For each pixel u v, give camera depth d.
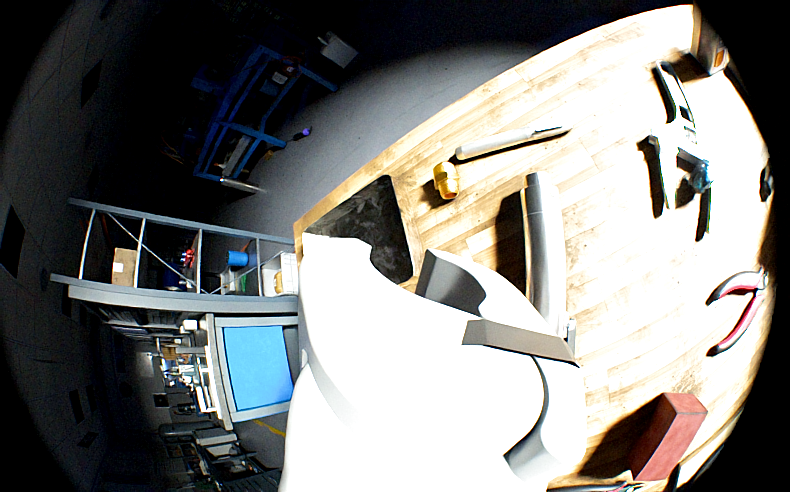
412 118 1.446
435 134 0.298
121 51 1.327
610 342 0.142
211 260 4.577
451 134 0.282
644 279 0.129
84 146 1.552
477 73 1.166
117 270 0.723
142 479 1.105
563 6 0.733
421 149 0.310
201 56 2.890
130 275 0.781
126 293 0.669
